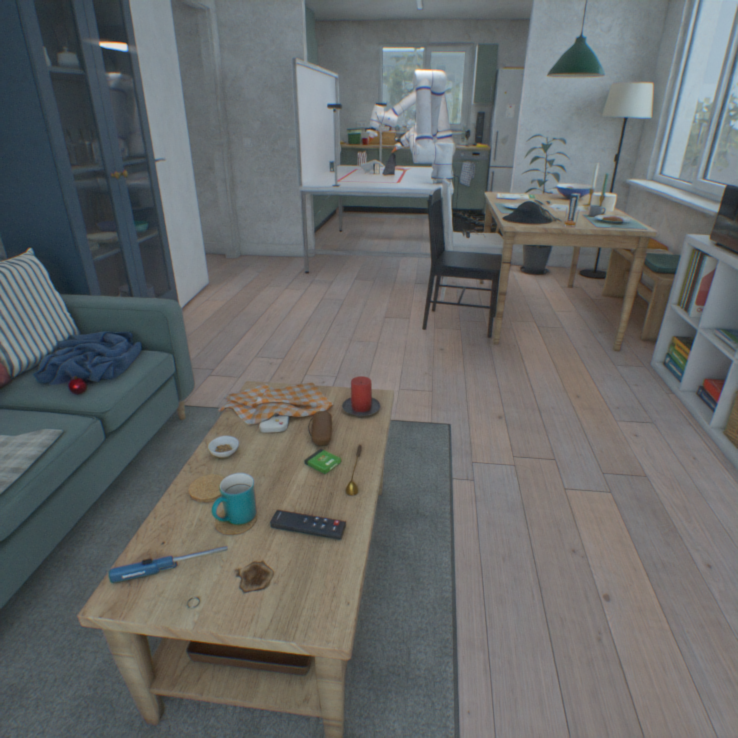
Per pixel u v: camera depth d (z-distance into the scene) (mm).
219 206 5064
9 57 1931
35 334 1921
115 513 1859
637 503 1933
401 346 3220
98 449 1729
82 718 1221
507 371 2919
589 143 4425
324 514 1256
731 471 2108
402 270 4762
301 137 4299
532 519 1856
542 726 1221
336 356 3083
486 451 2229
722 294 2399
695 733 1202
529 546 1740
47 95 2008
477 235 4034
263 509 1270
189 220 3884
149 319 2111
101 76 2324
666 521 1847
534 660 1373
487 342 3286
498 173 6912
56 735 1185
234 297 4047
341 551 1150
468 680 1323
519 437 2327
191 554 1104
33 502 1394
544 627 1462
